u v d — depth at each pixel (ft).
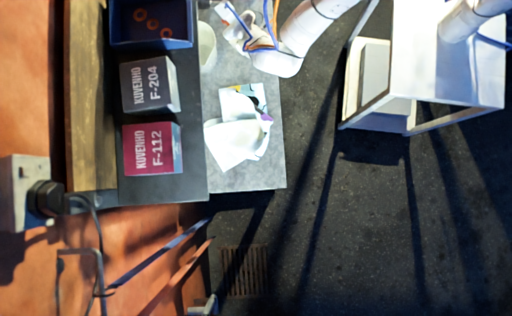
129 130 2.324
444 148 6.799
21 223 1.458
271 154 3.918
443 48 3.837
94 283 2.159
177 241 3.632
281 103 6.917
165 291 3.081
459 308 6.630
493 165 6.757
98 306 2.351
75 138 2.017
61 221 2.020
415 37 3.850
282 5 7.016
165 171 2.305
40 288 1.748
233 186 3.910
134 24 2.599
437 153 6.797
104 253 2.535
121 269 2.802
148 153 2.313
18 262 1.604
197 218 6.023
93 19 2.321
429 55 3.836
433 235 6.719
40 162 1.637
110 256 2.628
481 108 4.091
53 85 2.034
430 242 6.714
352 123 5.984
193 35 2.596
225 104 3.937
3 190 1.439
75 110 2.035
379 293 6.688
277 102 3.945
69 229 2.098
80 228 2.231
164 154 2.310
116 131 2.574
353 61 6.432
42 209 1.517
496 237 6.683
